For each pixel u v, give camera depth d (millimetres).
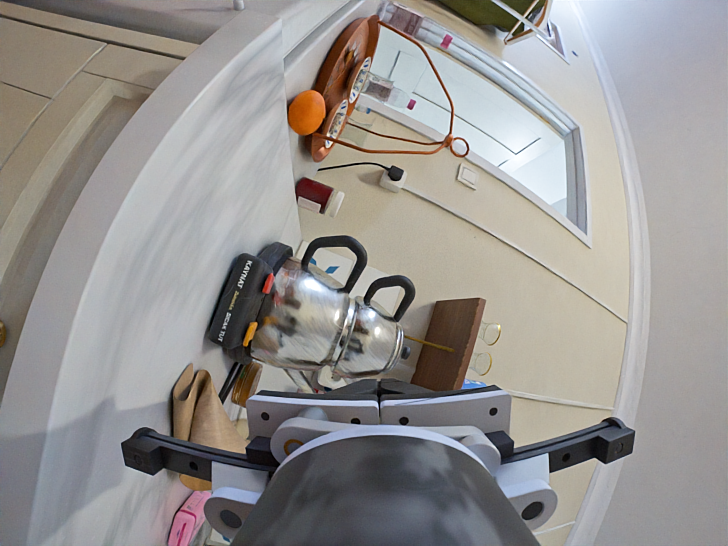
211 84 92
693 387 674
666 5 990
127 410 104
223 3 142
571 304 922
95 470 75
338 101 482
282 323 292
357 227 695
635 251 1176
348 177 708
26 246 80
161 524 158
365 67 472
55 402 54
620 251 1147
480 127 1576
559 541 774
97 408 78
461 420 66
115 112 107
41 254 85
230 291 221
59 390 56
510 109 1303
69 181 93
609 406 962
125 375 100
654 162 1151
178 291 145
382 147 755
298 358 312
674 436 664
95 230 69
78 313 63
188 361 189
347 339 334
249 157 176
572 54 1565
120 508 94
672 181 1013
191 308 172
